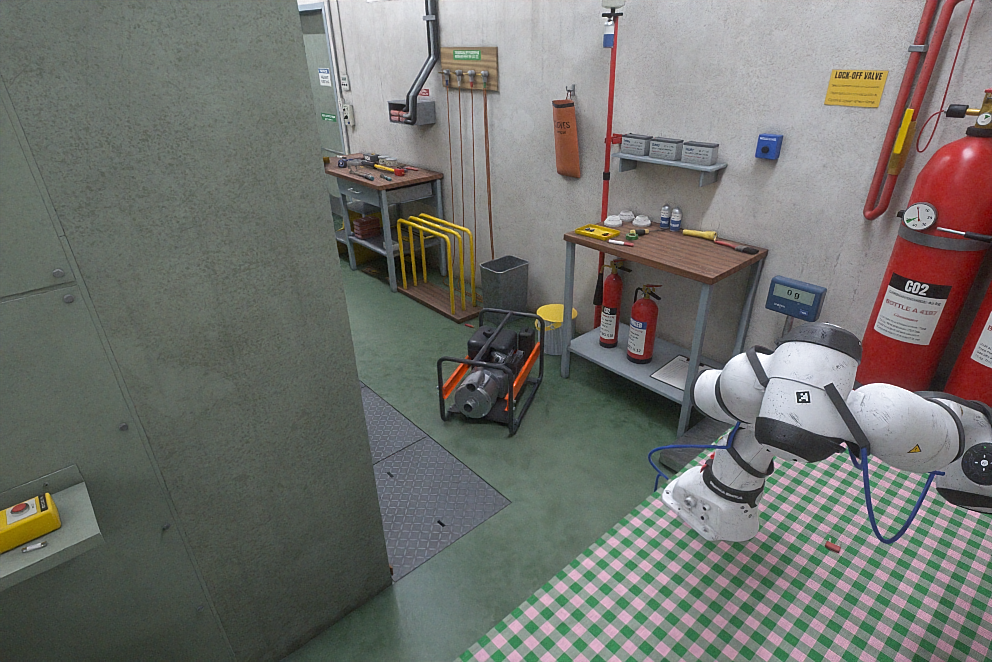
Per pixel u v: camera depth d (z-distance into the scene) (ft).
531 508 7.917
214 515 4.886
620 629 3.536
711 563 3.964
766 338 9.221
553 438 9.293
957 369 6.673
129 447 4.195
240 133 3.968
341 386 5.318
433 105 13.818
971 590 3.732
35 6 3.061
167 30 3.486
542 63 10.871
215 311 4.283
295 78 4.087
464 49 12.308
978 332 6.352
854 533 4.176
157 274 3.925
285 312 4.672
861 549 4.046
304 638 6.161
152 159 3.669
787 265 8.568
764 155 8.136
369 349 12.115
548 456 8.895
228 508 4.955
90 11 3.218
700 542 4.130
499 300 12.637
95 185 3.514
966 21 5.987
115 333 3.877
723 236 9.205
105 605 4.496
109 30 3.302
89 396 3.895
